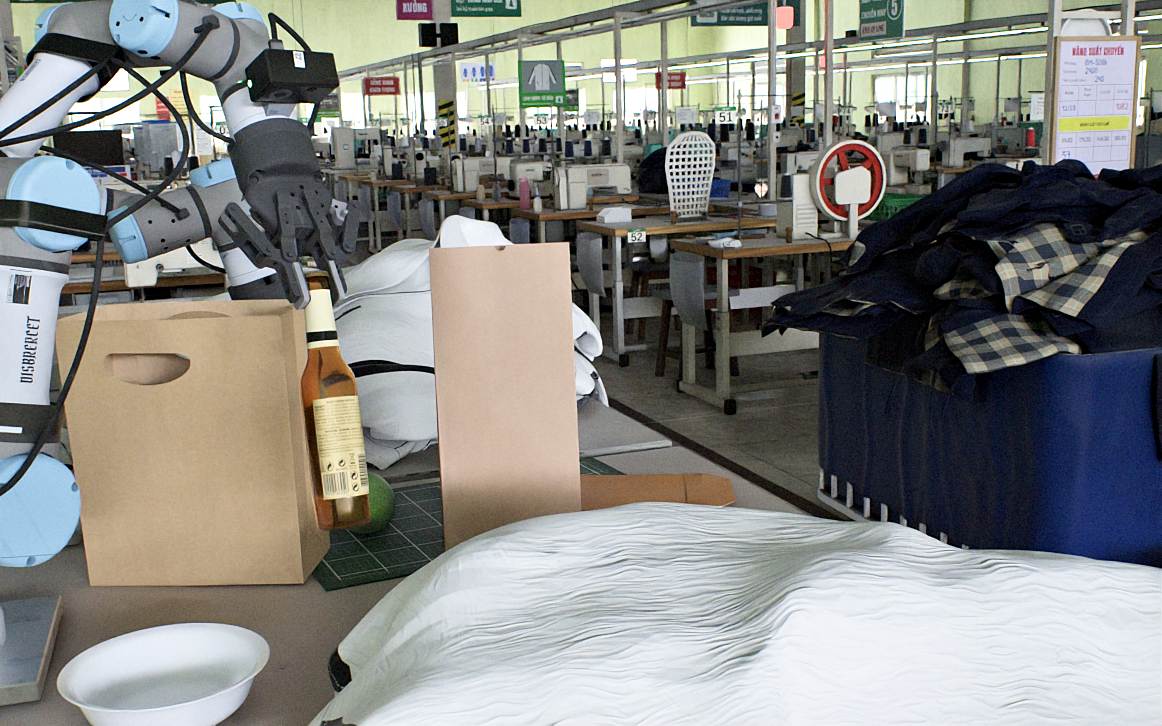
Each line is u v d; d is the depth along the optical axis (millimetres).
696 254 5649
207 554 1263
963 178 3545
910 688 818
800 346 5727
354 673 959
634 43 34332
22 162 969
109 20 1074
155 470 1247
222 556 1263
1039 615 848
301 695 1023
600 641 811
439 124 9903
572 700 765
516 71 33288
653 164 9538
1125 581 899
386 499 1389
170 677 1036
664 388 6145
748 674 768
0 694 1010
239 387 1225
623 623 832
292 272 1090
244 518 1254
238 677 1020
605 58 34110
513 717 761
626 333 7709
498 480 1346
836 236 5781
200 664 1044
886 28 6613
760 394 5958
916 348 3135
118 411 1240
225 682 1025
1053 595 863
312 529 1317
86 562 1352
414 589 951
